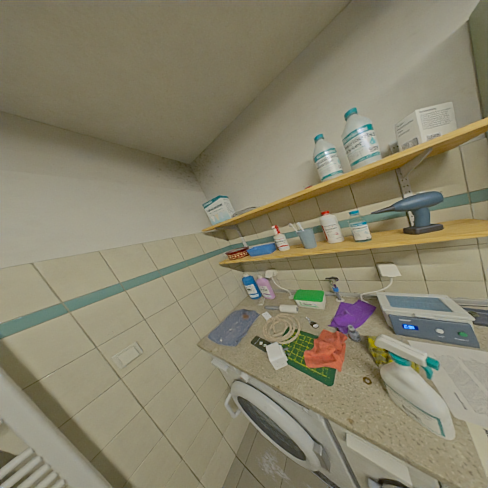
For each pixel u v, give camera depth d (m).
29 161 0.499
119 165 0.712
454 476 0.244
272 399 0.587
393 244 0.437
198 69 0.514
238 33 0.450
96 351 0.497
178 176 0.971
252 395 0.581
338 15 0.469
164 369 0.629
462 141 0.373
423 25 0.401
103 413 0.474
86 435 0.439
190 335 0.751
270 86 0.637
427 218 0.431
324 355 0.496
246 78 0.588
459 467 0.251
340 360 0.464
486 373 0.356
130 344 0.567
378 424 0.322
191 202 0.998
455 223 0.454
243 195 0.933
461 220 0.467
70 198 0.552
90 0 0.330
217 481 0.670
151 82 0.515
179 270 0.798
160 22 0.388
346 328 0.581
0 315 0.387
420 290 0.629
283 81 0.607
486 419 0.291
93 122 0.597
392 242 0.437
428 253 0.570
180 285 0.780
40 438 0.348
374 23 0.440
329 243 0.650
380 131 0.517
